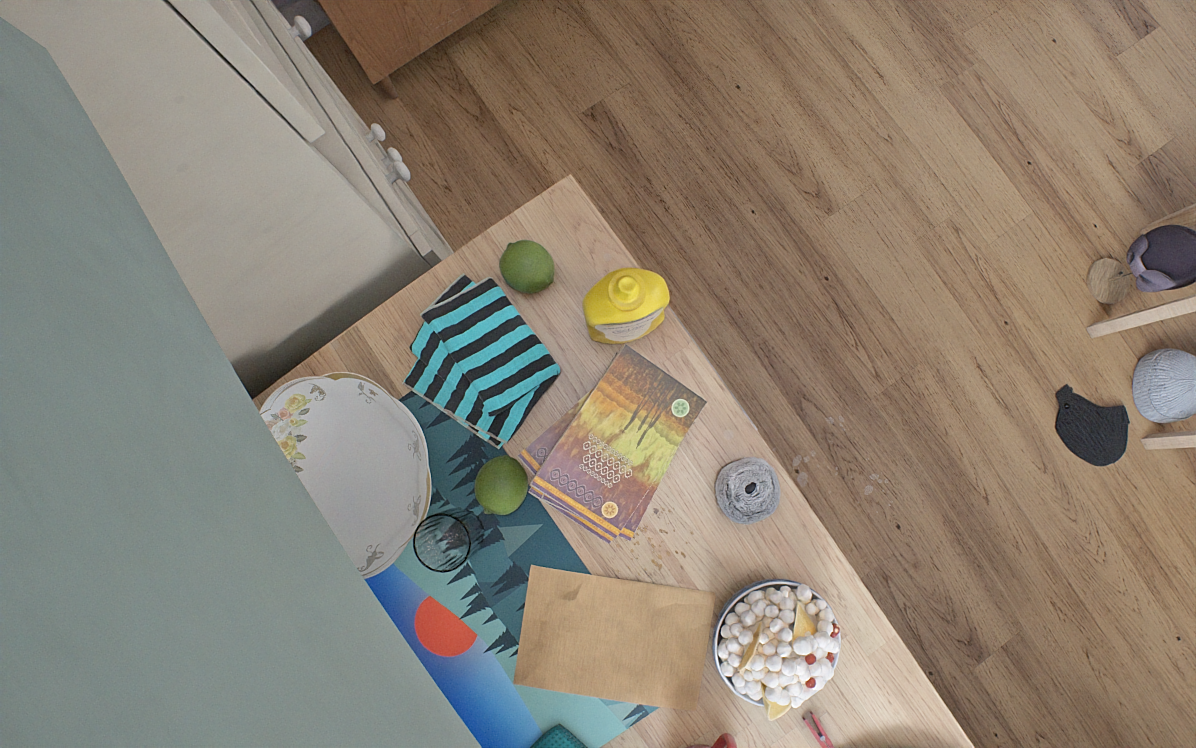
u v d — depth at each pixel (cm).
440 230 177.5
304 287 77.9
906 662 80.1
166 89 40.9
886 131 179.4
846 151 179.0
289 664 18.5
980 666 168.2
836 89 180.4
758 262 176.6
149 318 23.1
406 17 148.5
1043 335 175.0
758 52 181.3
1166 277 149.3
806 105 180.0
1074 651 168.3
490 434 81.8
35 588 12.3
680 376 82.8
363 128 155.6
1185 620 168.8
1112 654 168.2
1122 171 178.6
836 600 80.7
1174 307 147.0
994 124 179.7
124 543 15.3
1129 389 173.7
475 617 80.5
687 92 180.3
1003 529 171.0
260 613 18.8
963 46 181.5
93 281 20.9
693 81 180.6
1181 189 178.2
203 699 14.6
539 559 81.0
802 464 172.5
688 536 81.4
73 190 23.2
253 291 70.9
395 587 80.7
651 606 80.6
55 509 14.0
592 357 83.1
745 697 73.1
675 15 182.2
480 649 80.2
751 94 180.3
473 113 180.0
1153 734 166.5
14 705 10.7
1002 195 178.0
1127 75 180.9
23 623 11.7
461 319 81.7
